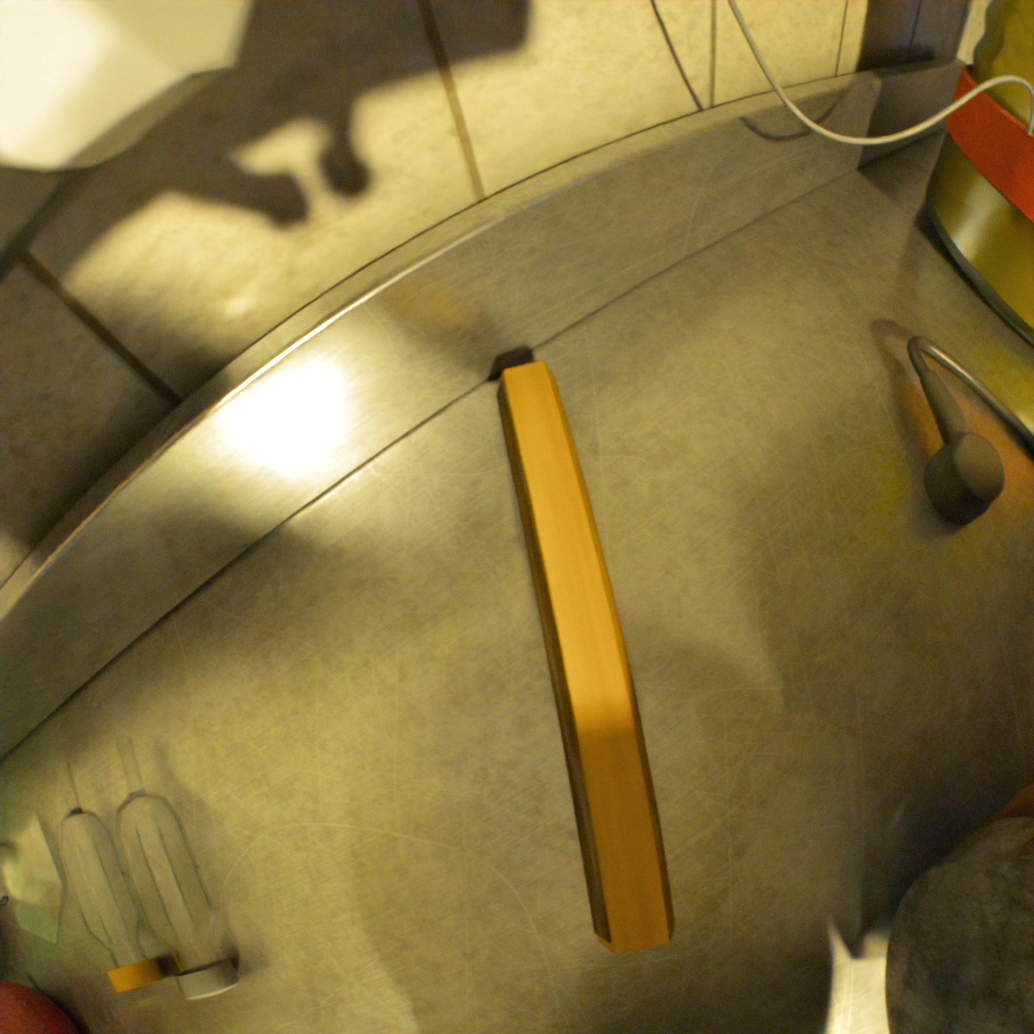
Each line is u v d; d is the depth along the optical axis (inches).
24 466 5.67
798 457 7.30
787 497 7.10
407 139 5.80
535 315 8.51
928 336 7.52
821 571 6.51
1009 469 6.04
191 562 8.14
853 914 4.26
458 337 7.94
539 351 9.28
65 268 4.33
